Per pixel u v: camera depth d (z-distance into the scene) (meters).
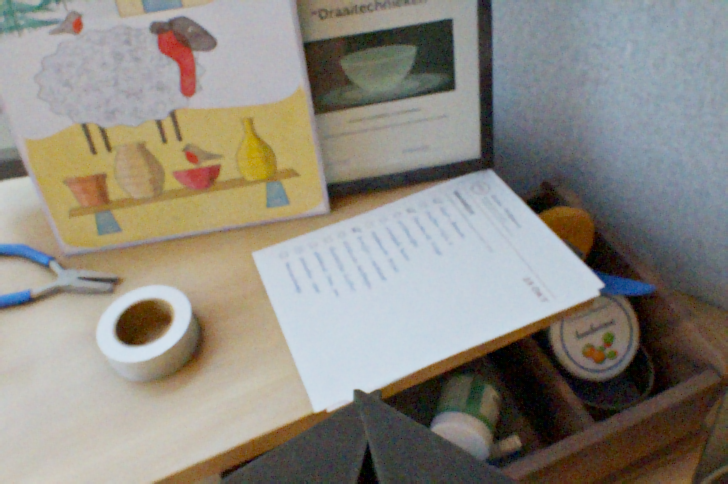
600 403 0.518
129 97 0.441
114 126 0.450
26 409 0.407
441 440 0.103
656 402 0.444
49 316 0.459
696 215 0.562
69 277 0.473
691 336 0.471
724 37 0.451
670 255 0.607
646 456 0.505
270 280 0.464
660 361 0.519
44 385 0.419
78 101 0.438
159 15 0.416
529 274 0.448
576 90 0.554
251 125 0.462
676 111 0.511
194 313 0.450
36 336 0.448
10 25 0.407
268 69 0.443
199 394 0.404
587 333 0.505
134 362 0.397
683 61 0.481
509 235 0.475
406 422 0.114
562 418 0.483
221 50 0.432
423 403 0.507
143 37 0.422
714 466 0.769
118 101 0.442
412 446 0.101
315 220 0.505
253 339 0.430
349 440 0.105
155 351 0.401
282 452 0.098
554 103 0.576
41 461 0.381
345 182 0.514
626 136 0.554
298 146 0.475
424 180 0.522
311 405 0.392
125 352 0.402
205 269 0.478
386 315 0.433
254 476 0.088
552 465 0.423
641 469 0.499
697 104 0.496
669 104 0.511
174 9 0.415
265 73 0.444
